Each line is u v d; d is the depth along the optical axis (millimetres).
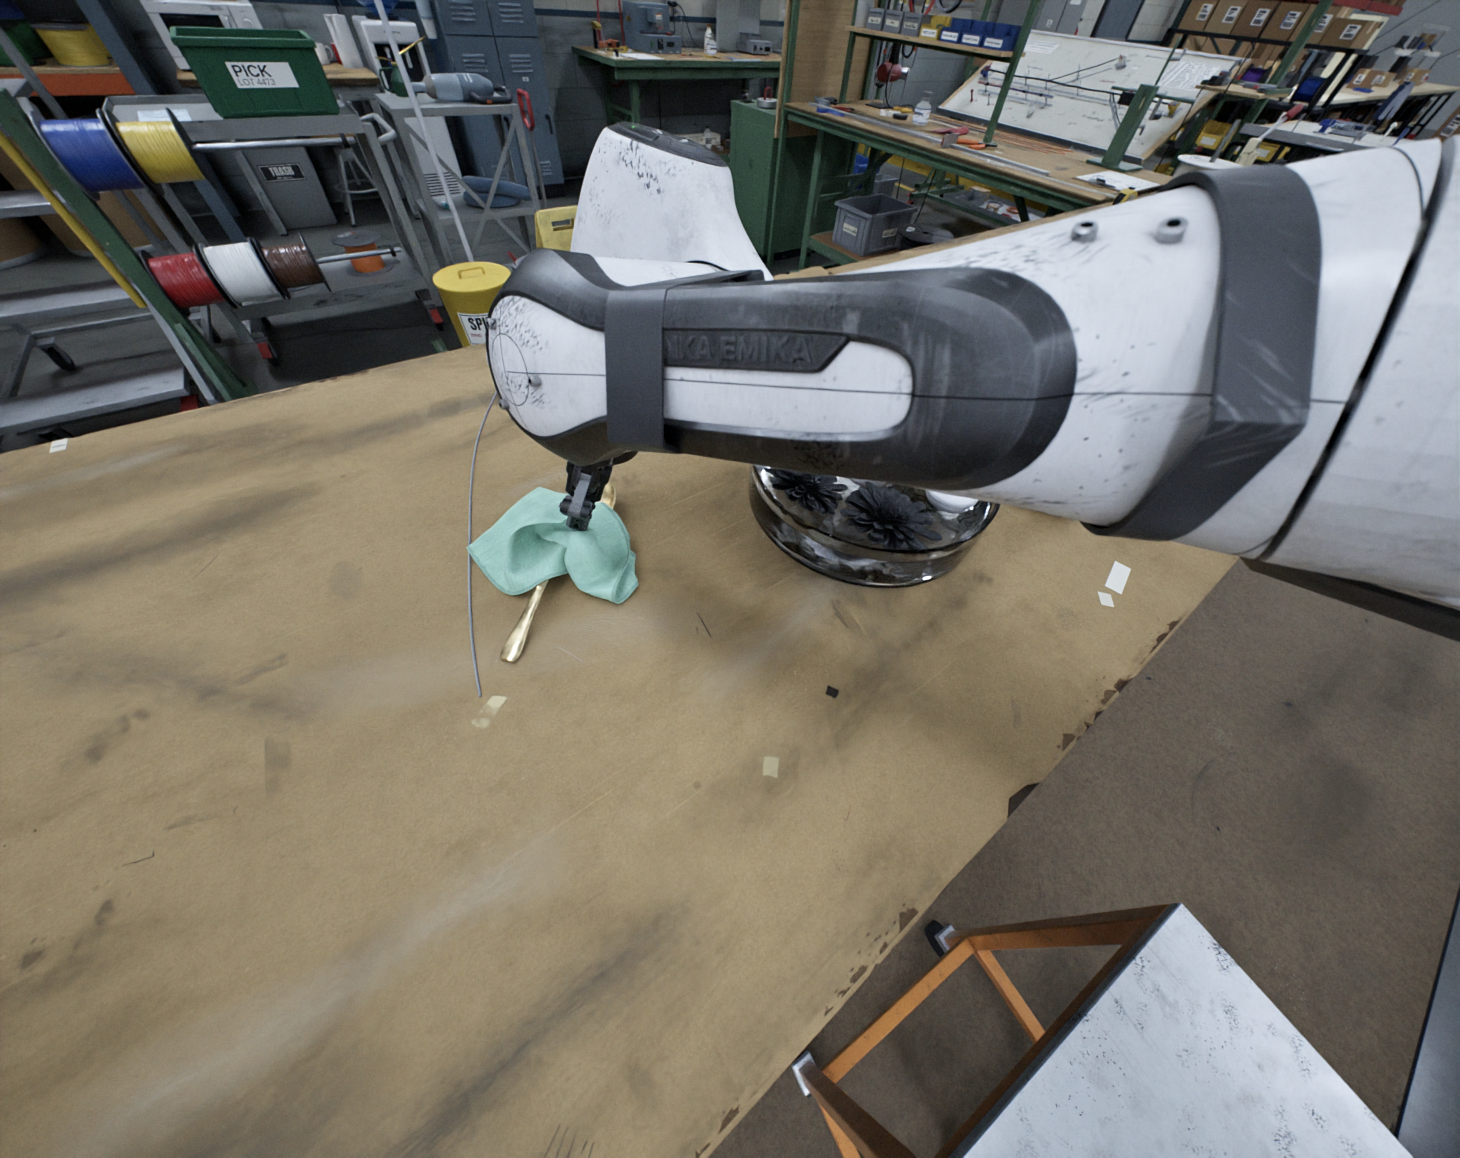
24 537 518
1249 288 109
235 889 341
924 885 369
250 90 1767
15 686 419
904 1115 875
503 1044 301
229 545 528
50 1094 277
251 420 664
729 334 159
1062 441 133
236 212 3324
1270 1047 444
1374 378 103
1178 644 1571
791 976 331
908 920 355
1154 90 1952
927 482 146
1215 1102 419
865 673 480
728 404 170
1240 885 1143
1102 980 481
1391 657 1593
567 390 210
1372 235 104
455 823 375
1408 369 100
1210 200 122
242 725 411
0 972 307
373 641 468
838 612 524
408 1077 290
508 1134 279
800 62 2681
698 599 523
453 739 415
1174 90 3087
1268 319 108
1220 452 115
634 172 261
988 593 555
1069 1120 406
